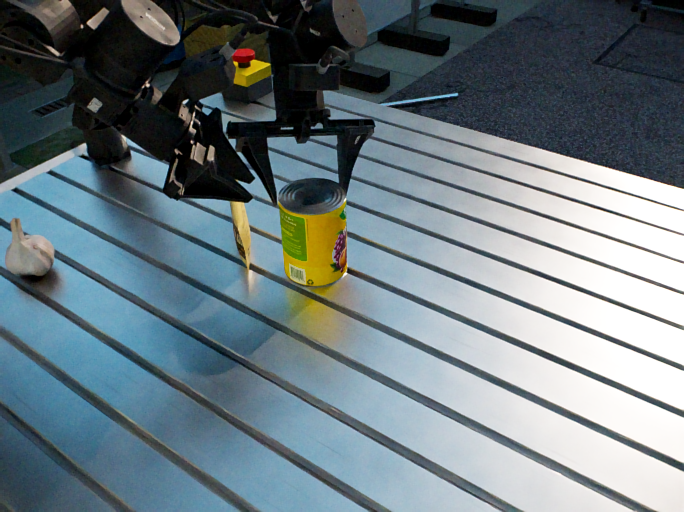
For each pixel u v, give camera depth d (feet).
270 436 1.881
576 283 2.411
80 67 1.769
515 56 12.113
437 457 1.814
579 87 10.911
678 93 10.695
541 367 2.078
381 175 3.070
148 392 2.021
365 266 2.515
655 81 11.112
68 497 1.724
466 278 2.448
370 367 2.093
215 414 1.955
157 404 1.982
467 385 2.024
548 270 2.476
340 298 2.367
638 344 2.150
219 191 2.174
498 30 13.339
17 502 1.711
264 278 2.466
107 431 1.901
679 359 2.091
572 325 2.259
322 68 2.040
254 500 1.714
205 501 1.713
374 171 3.102
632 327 2.217
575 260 2.523
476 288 2.440
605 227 2.700
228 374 2.078
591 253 2.558
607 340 2.202
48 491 1.739
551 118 9.949
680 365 2.077
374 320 2.271
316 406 2.018
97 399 2.020
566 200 2.872
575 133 9.534
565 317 2.265
